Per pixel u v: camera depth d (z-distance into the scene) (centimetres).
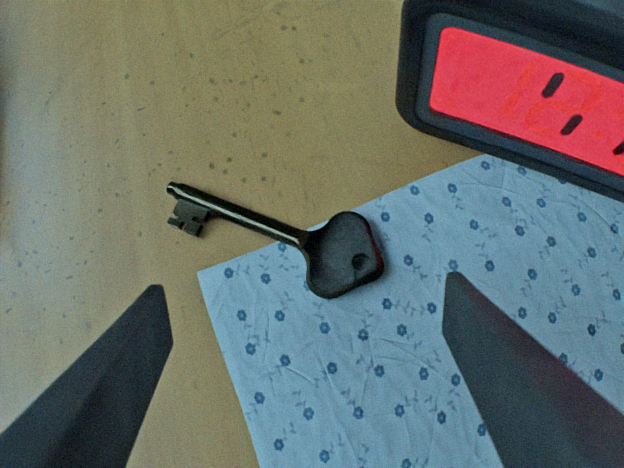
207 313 16.2
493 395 8.3
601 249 15.5
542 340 14.7
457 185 16.9
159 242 17.3
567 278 15.3
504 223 16.2
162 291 11.4
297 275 16.3
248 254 16.8
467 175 17.0
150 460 14.7
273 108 18.9
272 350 15.4
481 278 15.6
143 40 21.0
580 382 6.8
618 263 15.3
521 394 7.1
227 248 17.0
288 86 19.2
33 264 17.6
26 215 18.4
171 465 14.6
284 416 14.7
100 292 16.9
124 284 16.9
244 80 19.5
